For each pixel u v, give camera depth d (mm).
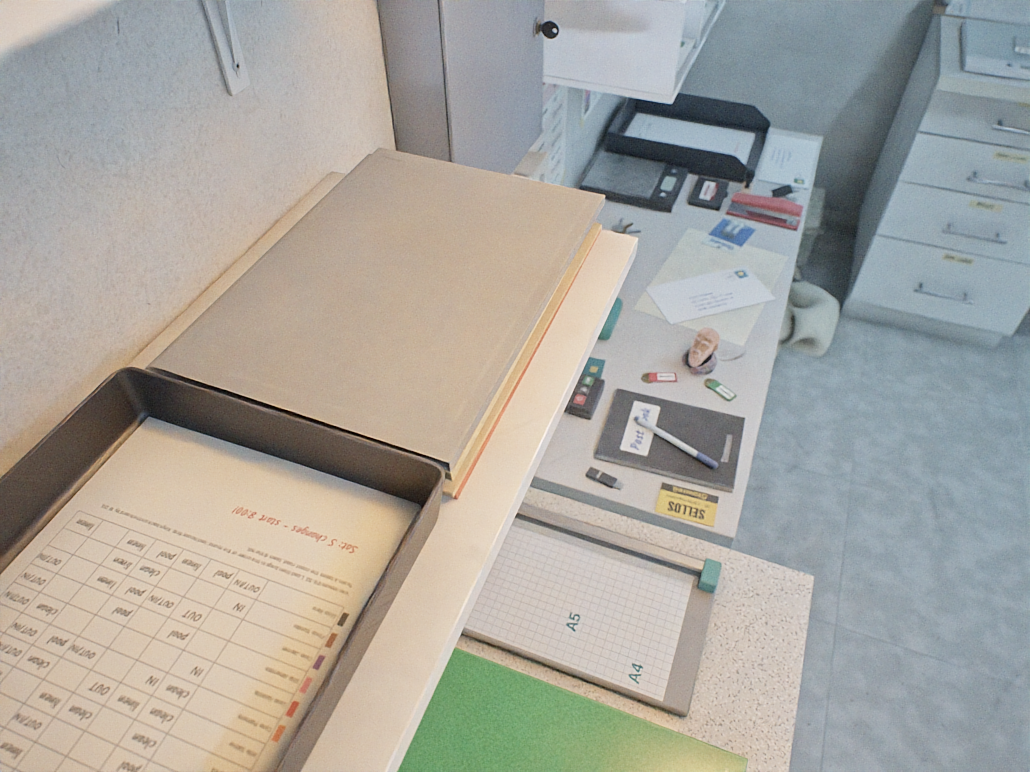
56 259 495
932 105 1992
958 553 1960
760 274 1479
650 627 901
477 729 757
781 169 1739
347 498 480
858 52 2517
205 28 563
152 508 475
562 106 1456
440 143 854
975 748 1630
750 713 843
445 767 733
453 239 621
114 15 488
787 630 911
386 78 823
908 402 2324
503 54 917
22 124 449
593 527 977
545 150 1428
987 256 2219
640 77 1129
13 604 431
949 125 2010
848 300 2502
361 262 600
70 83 471
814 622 1830
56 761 373
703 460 1139
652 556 956
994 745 1634
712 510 1099
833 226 2959
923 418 2279
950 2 2171
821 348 2444
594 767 733
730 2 2555
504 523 477
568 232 627
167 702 392
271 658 408
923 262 2297
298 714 388
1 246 457
